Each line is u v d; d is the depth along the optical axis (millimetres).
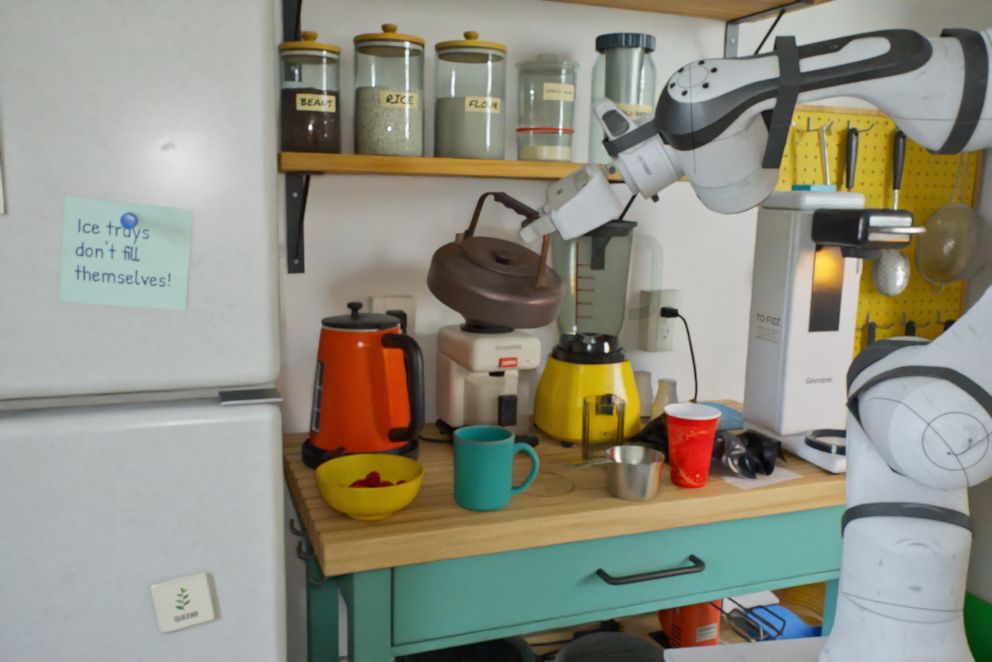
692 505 1177
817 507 1260
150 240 655
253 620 735
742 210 935
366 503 1035
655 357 1705
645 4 1508
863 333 1859
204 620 716
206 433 694
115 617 693
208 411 697
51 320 640
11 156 613
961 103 789
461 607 1112
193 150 656
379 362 1245
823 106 1717
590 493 1189
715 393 1772
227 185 669
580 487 1212
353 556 1012
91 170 633
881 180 1806
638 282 1662
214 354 686
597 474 1270
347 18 1387
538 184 1554
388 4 1406
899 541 779
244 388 766
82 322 648
